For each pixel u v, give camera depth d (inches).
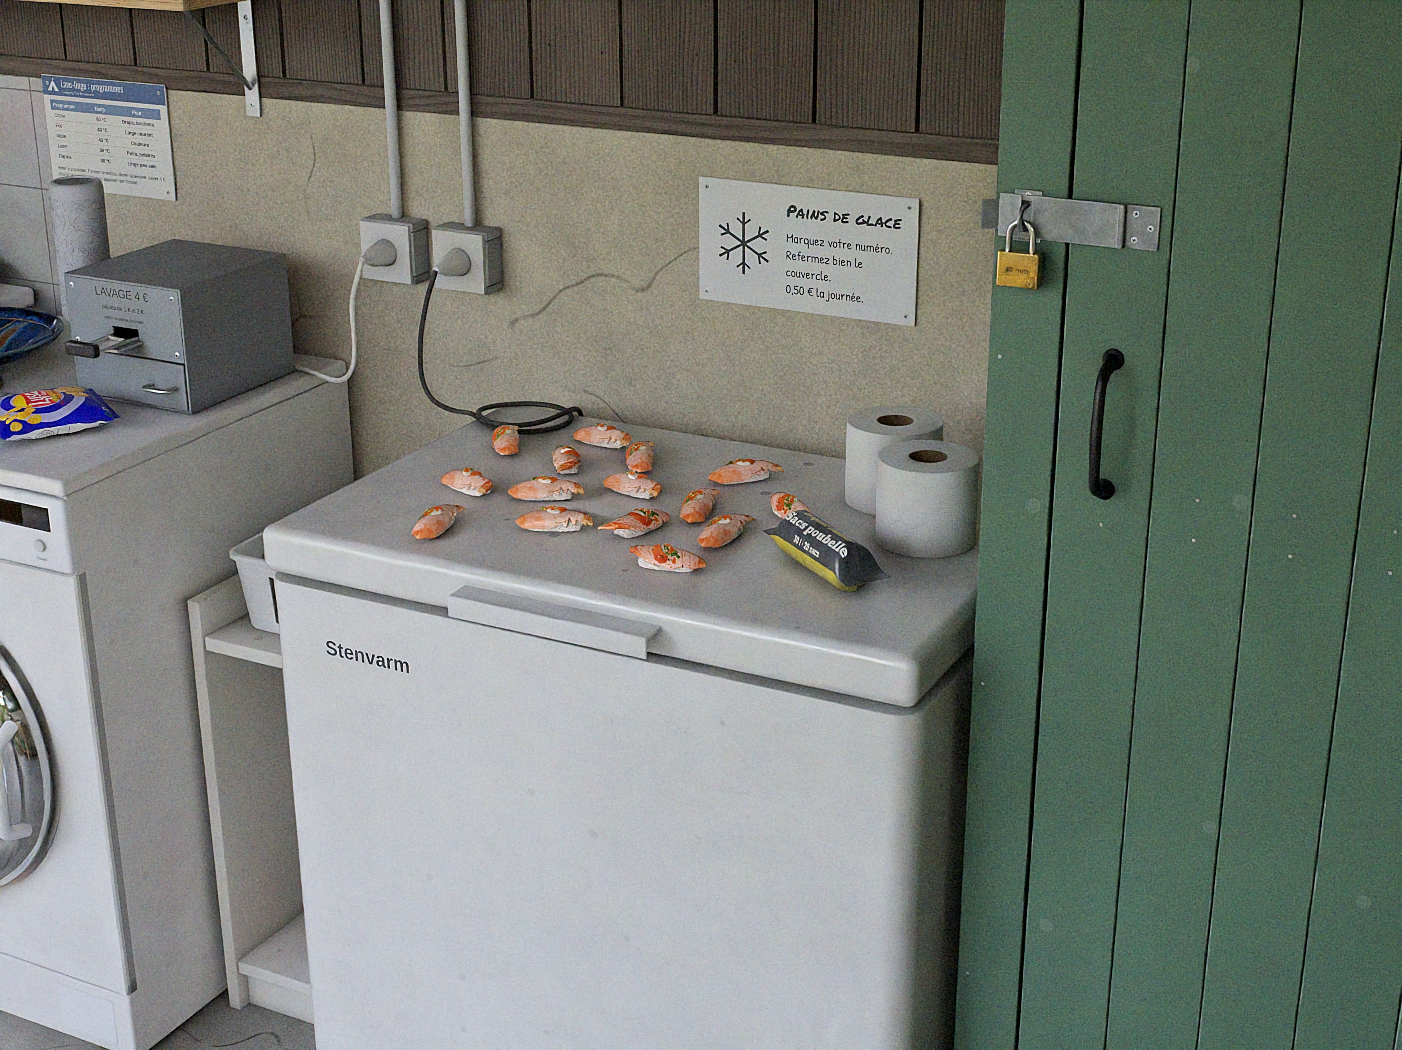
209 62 114.19
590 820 87.87
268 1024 112.59
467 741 89.63
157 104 116.65
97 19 116.88
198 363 105.60
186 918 110.37
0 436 100.18
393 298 113.72
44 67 119.89
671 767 84.89
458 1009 95.40
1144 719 78.65
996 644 80.55
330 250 114.65
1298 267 70.28
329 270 115.15
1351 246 69.22
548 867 89.88
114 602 101.14
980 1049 87.34
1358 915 77.20
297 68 111.61
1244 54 68.77
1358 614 73.35
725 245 102.77
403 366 114.96
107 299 105.85
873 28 95.63
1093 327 74.41
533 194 107.27
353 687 91.72
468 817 91.09
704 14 99.33
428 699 89.88
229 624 107.09
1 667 101.75
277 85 112.52
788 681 80.80
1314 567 73.53
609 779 86.63
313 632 91.74
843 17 96.13
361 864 95.20
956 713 83.15
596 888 88.99
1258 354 71.93
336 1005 99.21
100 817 103.21
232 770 109.63
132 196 120.09
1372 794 75.35
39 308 126.53
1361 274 69.38
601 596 83.75
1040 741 81.07
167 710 106.12
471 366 112.79
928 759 80.88
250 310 108.64
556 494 93.45
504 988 93.57
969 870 84.61
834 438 103.79
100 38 117.24
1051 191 73.45
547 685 86.51
